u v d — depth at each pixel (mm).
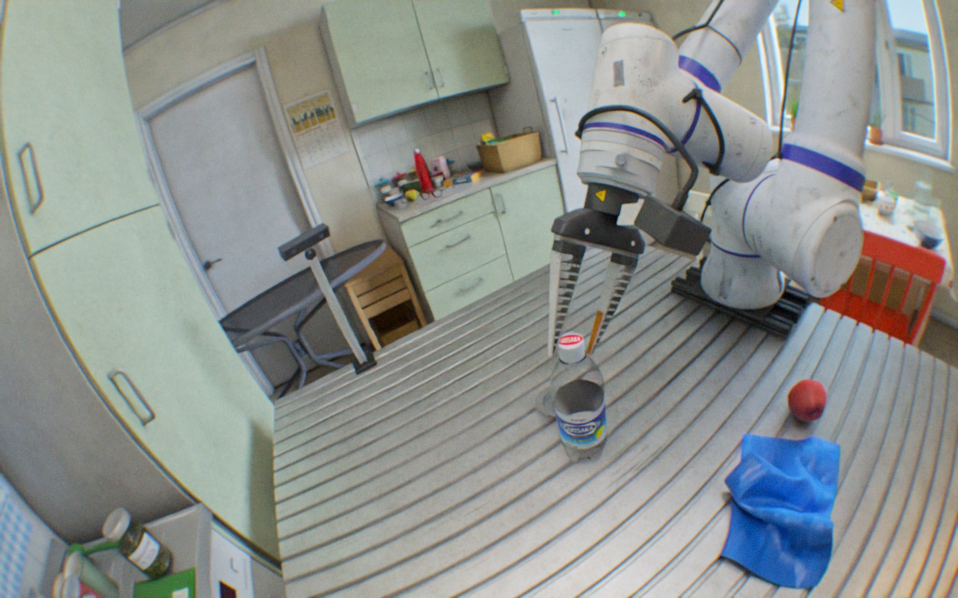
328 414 719
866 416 339
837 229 345
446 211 1789
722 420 465
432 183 1958
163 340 525
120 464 312
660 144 341
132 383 340
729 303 632
